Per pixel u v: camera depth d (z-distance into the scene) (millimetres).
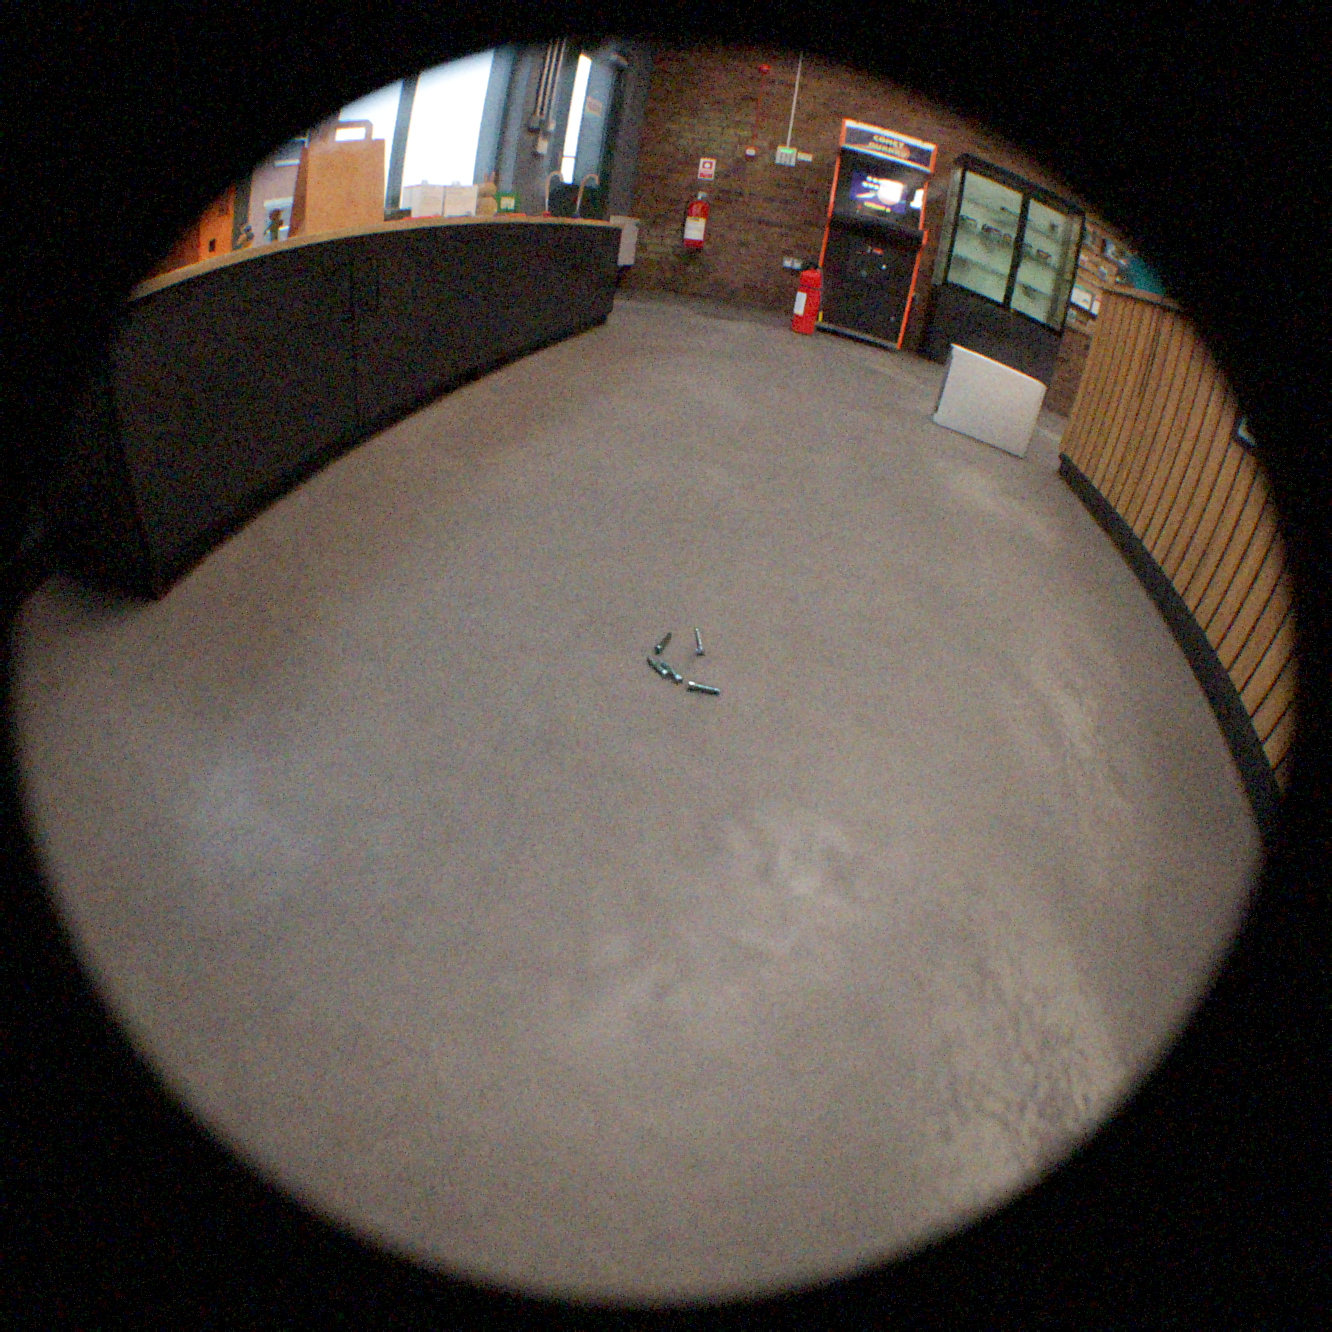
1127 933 481
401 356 1159
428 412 1357
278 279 682
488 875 510
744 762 645
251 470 843
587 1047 403
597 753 632
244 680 634
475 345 1456
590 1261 249
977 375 1725
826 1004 445
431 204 1342
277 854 478
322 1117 302
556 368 1736
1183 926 475
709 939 489
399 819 537
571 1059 393
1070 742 724
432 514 962
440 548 886
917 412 1992
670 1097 375
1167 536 1086
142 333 458
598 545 932
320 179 708
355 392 1061
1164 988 411
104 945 330
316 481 1042
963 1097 363
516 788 586
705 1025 427
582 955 465
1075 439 1676
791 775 638
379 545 879
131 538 649
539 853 535
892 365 2801
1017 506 1417
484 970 441
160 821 462
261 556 834
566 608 806
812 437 1480
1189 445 944
